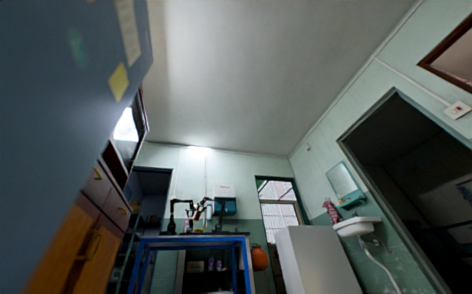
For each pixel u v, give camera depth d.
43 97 0.290
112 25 0.481
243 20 1.884
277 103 2.807
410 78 1.826
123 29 0.546
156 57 2.127
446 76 1.580
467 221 3.212
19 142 0.258
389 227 1.876
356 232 1.892
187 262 2.028
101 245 0.898
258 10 1.823
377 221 1.954
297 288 1.867
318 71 2.413
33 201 0.292
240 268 2.172
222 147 3.623
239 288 2.133
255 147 3.697
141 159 3.015
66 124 0.348
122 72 0.570
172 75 2.321
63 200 0.362
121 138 1.758
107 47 0.467
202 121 3.010
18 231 0.271
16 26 0.238
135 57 0.666
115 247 1.086
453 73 2.551
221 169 3.306
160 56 2.121
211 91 2.553
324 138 2.949
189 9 1.779
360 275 2.126
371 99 2.216
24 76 0.256
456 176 3.402
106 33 0.456
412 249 1.711
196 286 2.062
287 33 2.012
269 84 2.524
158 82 2.387
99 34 0.426
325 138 2.926
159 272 2.063
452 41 1.594
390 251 1.824
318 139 3.089
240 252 2.235
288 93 2.668
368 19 1.954
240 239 1.653
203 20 1.861
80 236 0.709
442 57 2.369
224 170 3.308
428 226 3.668
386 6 1.868
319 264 1.999
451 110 1.484
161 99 2.605
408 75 1.847
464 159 3.324
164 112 2.802
